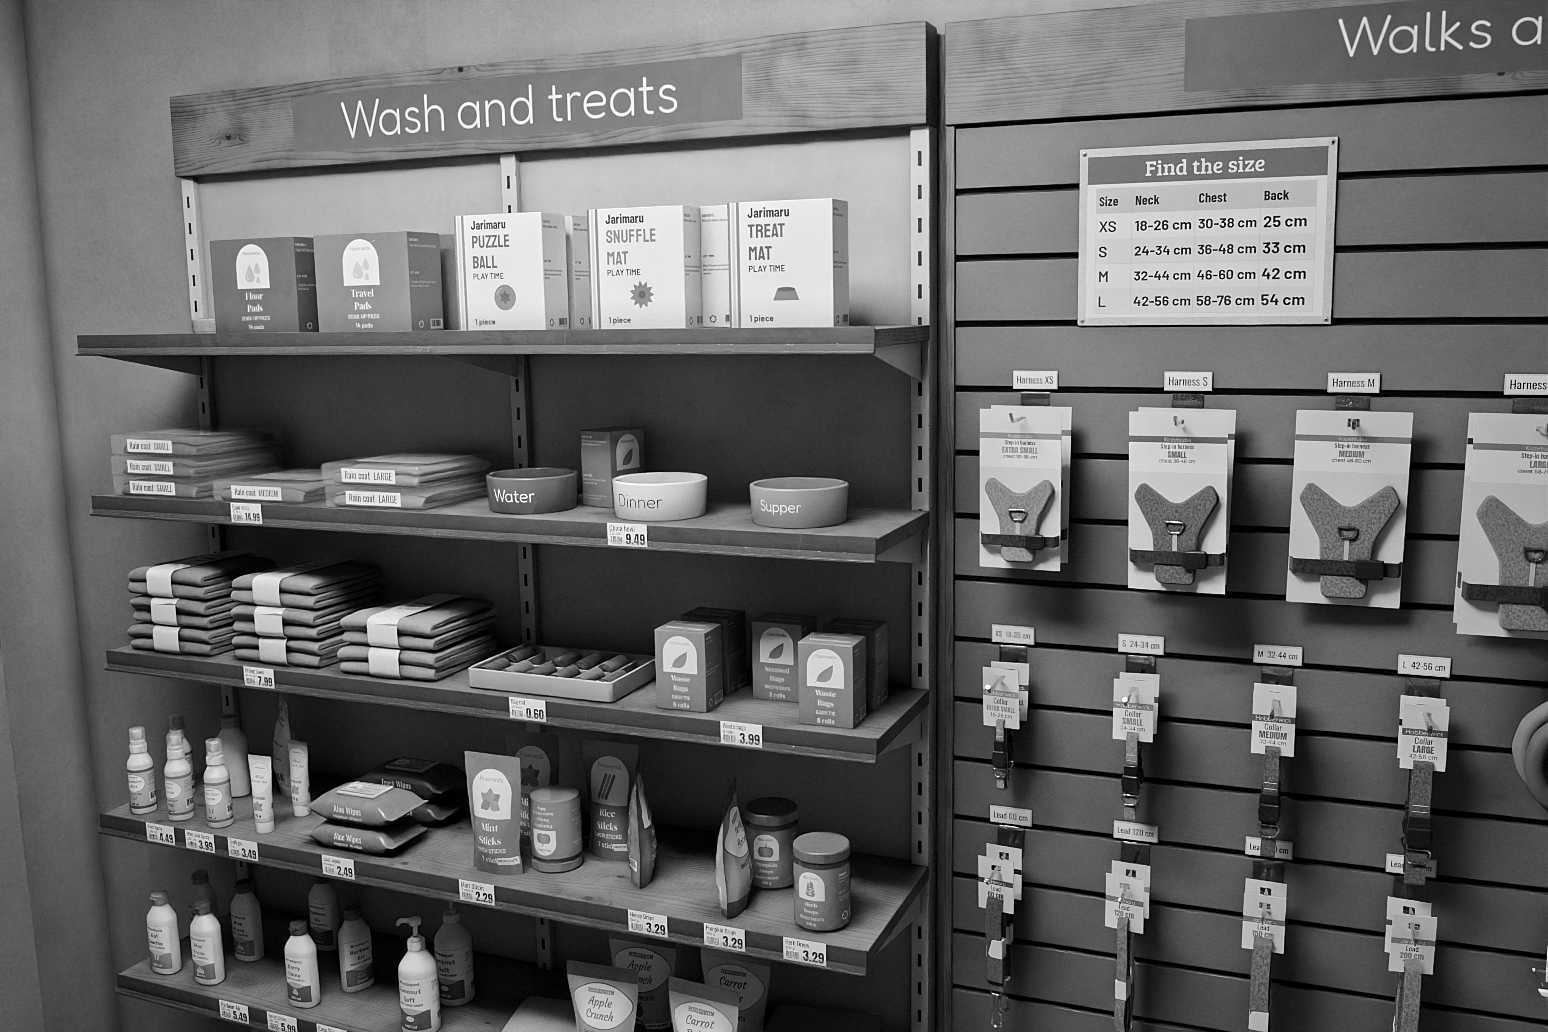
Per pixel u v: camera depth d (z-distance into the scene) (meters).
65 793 2.940
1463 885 1.914
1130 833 2.084
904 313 2.093
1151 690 1.969
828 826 2.273
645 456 2.302
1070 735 2.102
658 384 2.273
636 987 2.147
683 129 2.156
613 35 2.259
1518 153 1.756
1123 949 2.010
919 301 2.066
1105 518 2.033
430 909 2.629
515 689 2.164
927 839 2.191
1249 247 1.895
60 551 2.905
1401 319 1.849
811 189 2.121
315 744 2.680
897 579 2.161
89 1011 3.018
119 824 2.449
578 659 2.280
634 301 1.997
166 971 2.512
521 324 2.071
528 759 2.291
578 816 2.205
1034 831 2.147
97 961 3.034
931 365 2.086
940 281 2.109
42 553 2.863
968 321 2.079
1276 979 2.046
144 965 2.552
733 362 2.215
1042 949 2.171
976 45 1.992
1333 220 1.849
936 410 2.123
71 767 2.952
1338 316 1.869
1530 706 1.847
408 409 2.475
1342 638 1.928
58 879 2.930
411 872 2.201
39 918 2.888
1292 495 1.887
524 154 2.306
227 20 2.559
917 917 2.218
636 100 2.179
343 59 2.471
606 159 2.248
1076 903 2.138
